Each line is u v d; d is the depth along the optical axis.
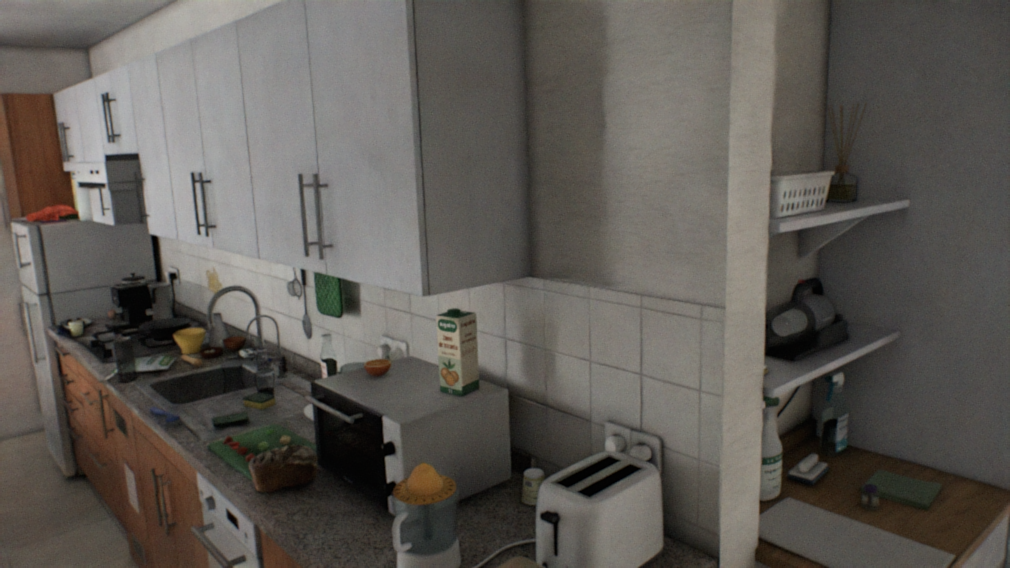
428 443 1.681
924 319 1.914
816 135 2.010
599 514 1.353
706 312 1.429
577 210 1.661
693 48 1.372
